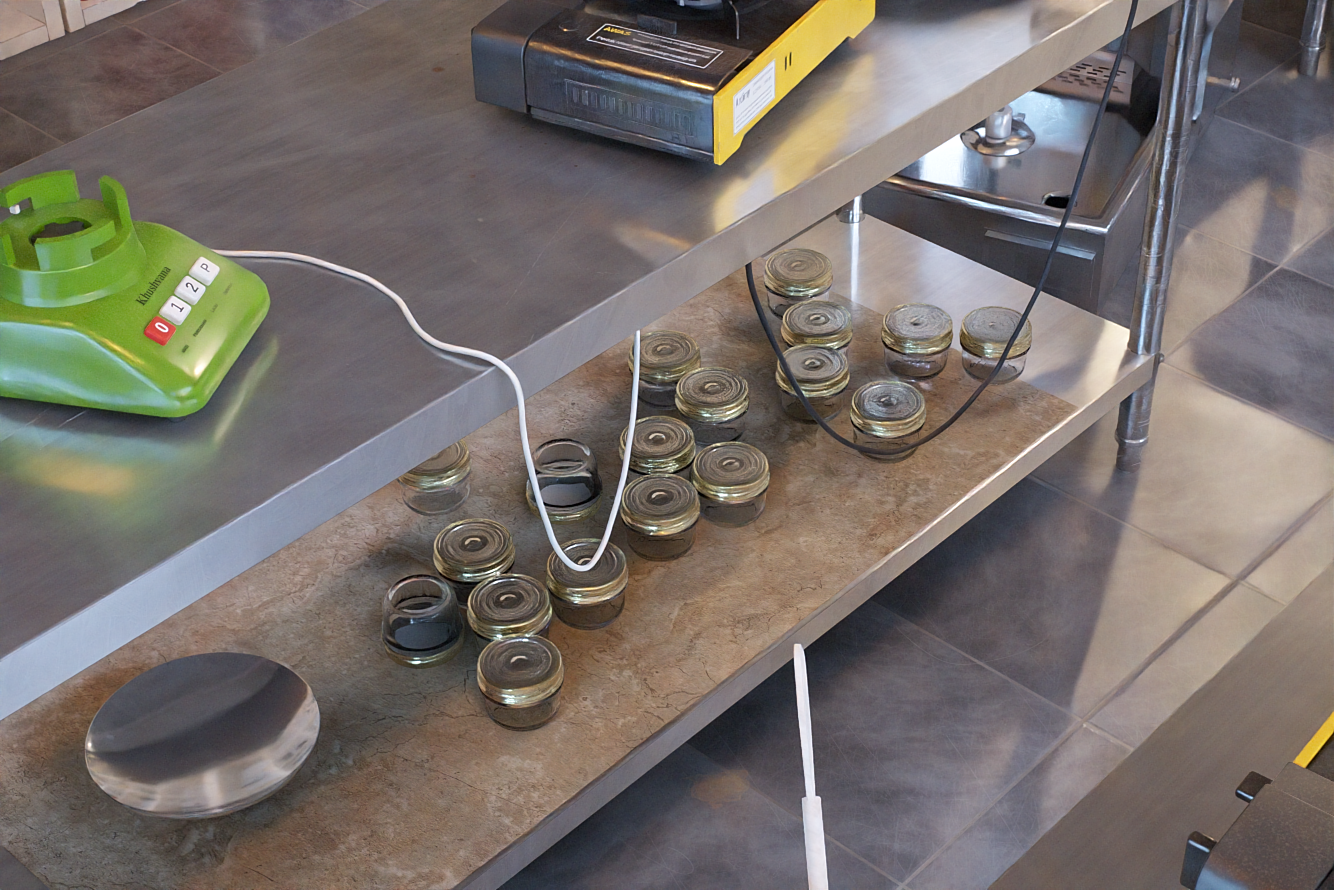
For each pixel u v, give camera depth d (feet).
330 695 7.747
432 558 8.336
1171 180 8.789
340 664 7.874
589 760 7.464
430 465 8.416
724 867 7.935
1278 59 12.810
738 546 8.353
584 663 7.851
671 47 6.703
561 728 7.590
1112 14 7.658
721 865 7.943
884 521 8.454
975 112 7.244
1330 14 13.258
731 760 8.364
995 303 9.651
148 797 7.169
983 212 10.526
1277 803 4.159
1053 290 10.599
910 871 7.901
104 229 5.651
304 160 6.844
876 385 8.765
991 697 8.608
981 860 7.935
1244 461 9.773
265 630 8.029
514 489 8.663
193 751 7.378
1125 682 8.659
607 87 6.690
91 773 7.212
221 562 5.450
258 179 6.756
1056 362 9.282
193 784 7.248
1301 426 9.970
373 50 7.433
